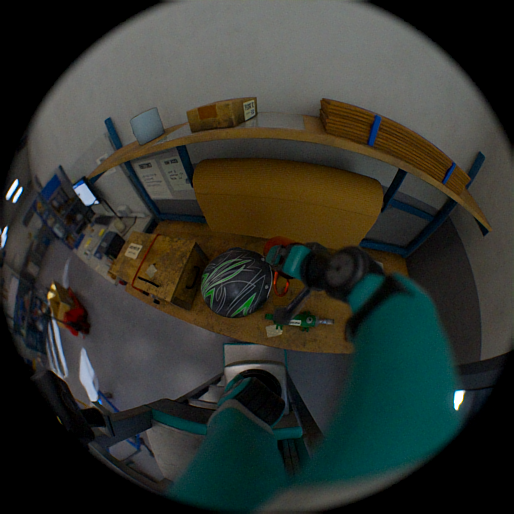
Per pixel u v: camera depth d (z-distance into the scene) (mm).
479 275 186
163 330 1328
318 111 332
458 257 339
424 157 156
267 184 379
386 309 80
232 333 593
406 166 182
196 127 238
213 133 228
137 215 939
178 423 165
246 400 178
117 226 834
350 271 146
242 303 461
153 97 289
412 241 663
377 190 330
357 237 451
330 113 178
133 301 1484
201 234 883
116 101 237
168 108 348
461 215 313
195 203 821
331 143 208
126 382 879
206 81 273
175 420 169
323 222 436
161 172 613
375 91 204
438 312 411
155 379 1001
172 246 621
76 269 1720
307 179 357
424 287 574
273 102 336
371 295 122
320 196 368
